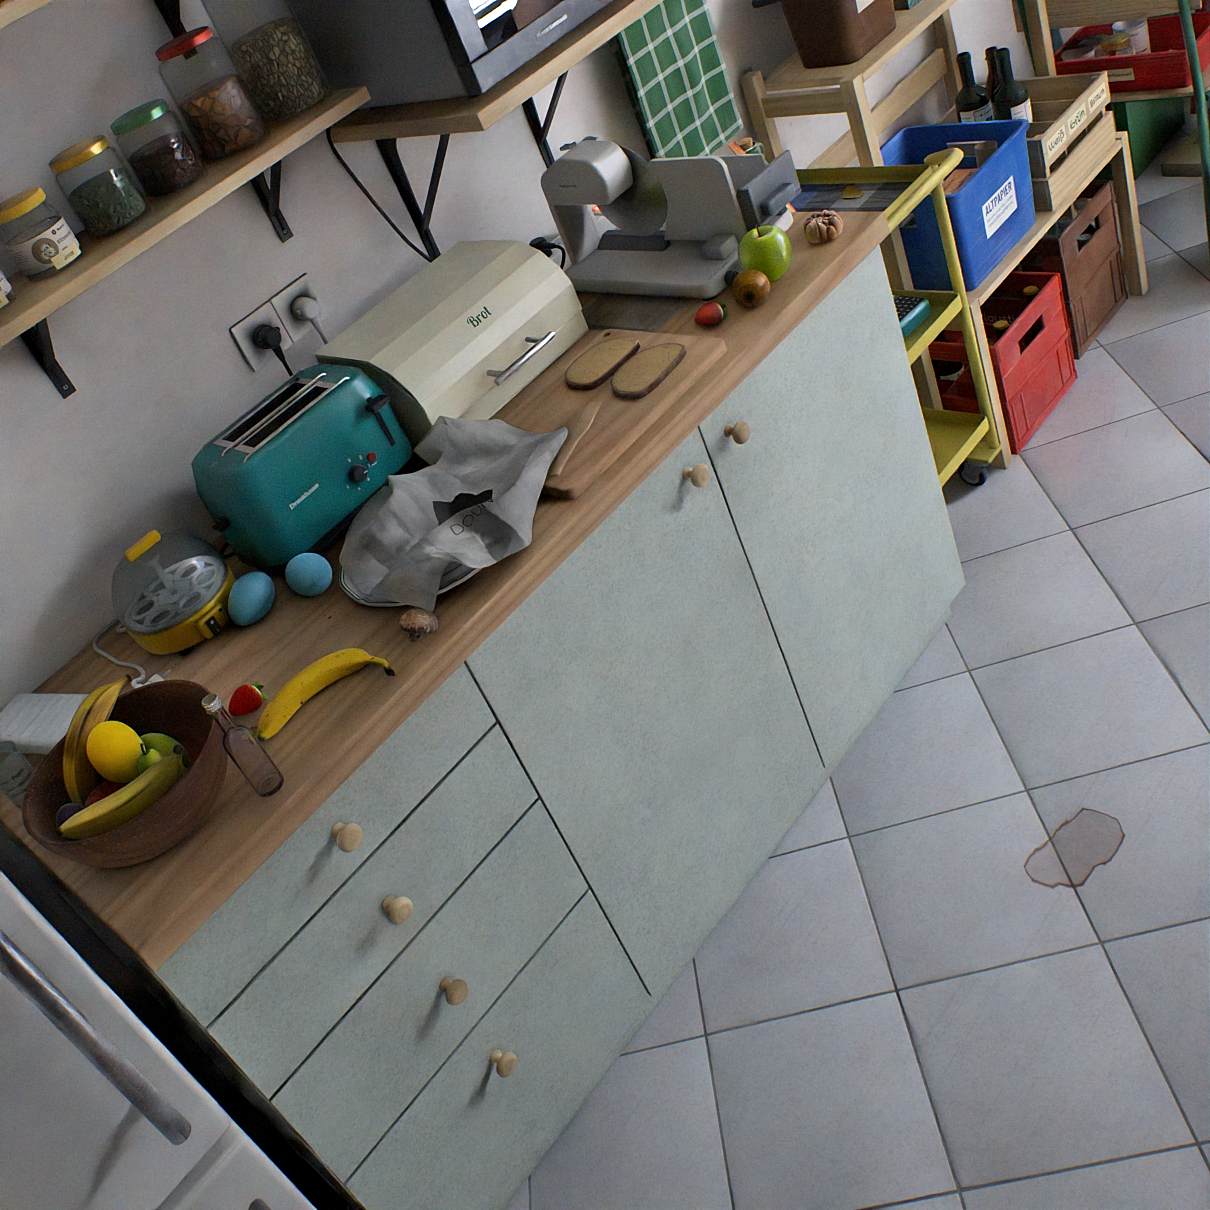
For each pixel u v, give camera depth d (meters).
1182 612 2.249
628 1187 1.814
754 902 2.114
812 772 2.125
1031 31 2.825
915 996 1.875
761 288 1.832
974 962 1.881
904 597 2.230
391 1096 1.595
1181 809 1.948
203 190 1.641
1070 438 2.743
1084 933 1.851
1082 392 2.853
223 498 1.705
